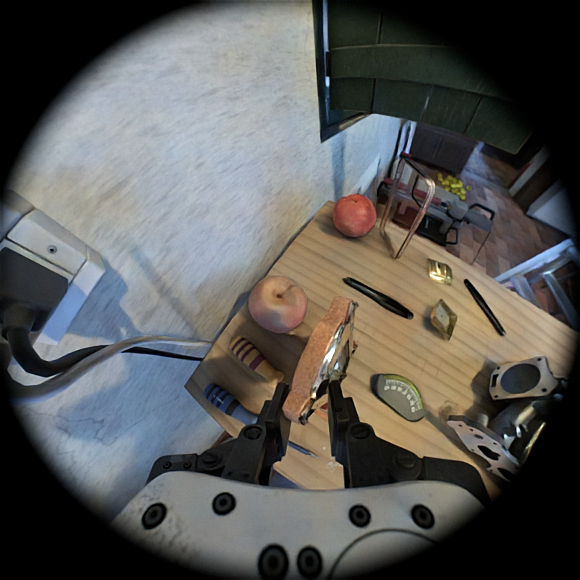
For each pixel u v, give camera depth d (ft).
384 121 2.039
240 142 0.590
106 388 0.507
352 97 0.712
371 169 2.584
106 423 0.530
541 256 1.089
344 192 1.935
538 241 3.105
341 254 1.034
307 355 0.252
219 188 0.649
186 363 0.971
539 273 1.390
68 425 0.360
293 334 0.866
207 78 0.329
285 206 1.114
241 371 0.816
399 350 0.733
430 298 0.811
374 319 0.828
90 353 0.220
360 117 1.456
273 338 0.872
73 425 0.379
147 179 0.396
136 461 0.799
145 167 0.370
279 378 0.714
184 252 0.664
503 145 0.429
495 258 3.258
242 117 0.518
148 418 0.805
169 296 0.688
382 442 0.166
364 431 0.184
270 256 1.267
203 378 0.820
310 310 0.909
